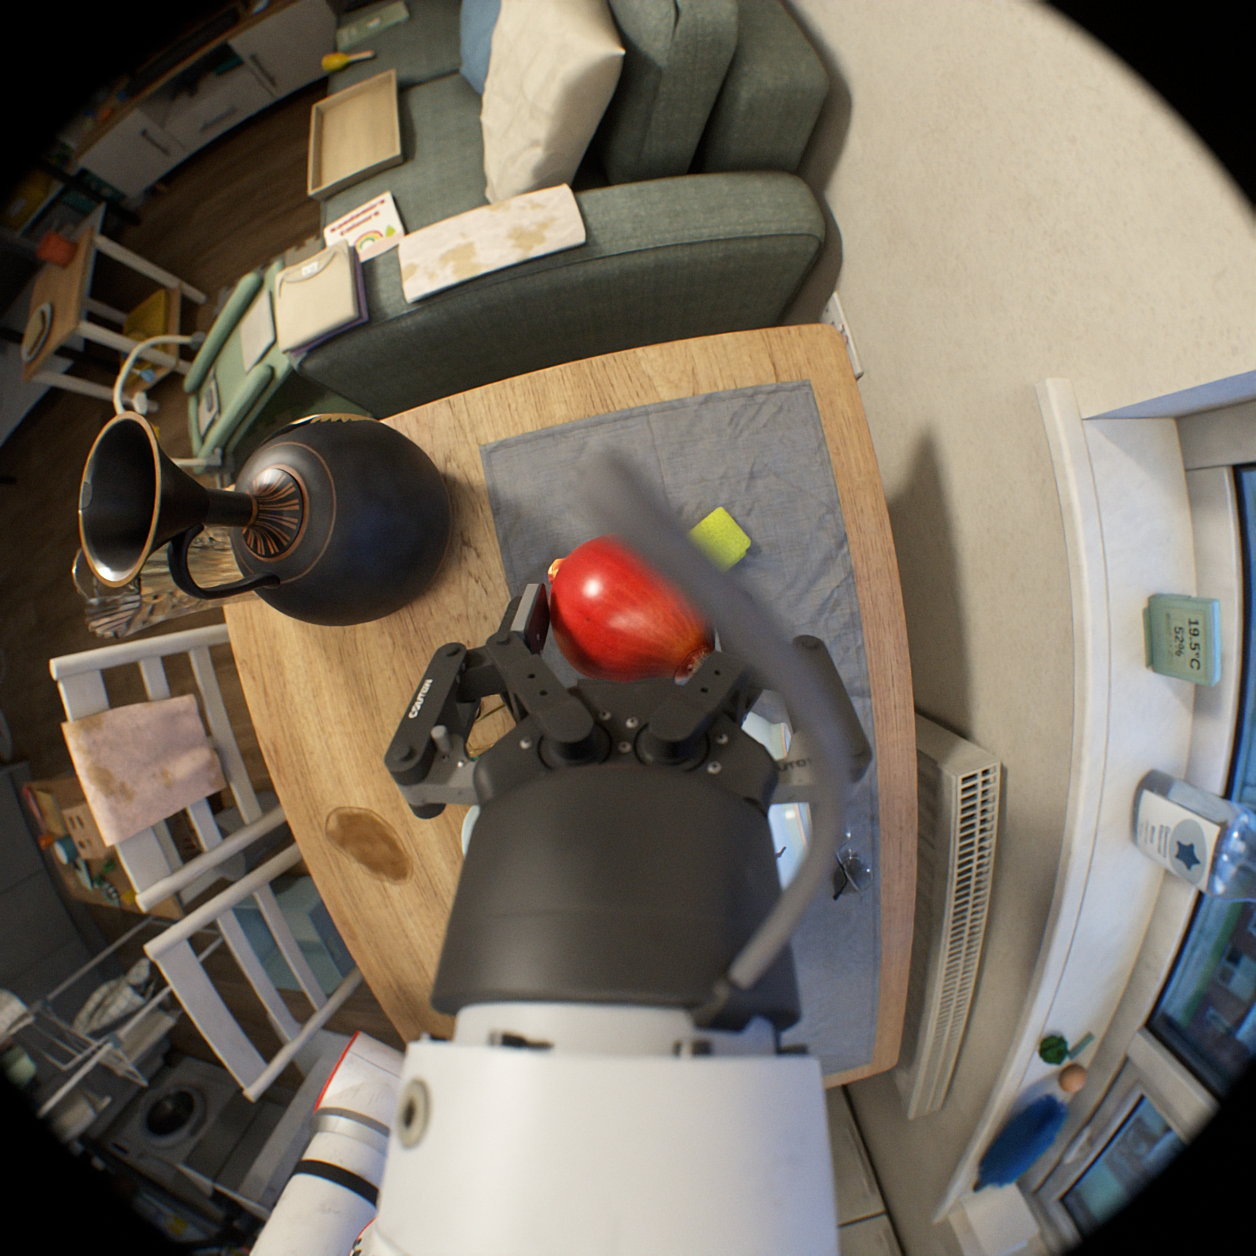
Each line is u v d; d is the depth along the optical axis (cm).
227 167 101.0
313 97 96.9
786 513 43.9
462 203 65.7
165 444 116.6
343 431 29.1
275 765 49.0
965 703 59.1
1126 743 32.9
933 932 54.9
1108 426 29.2
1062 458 30.5
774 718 46.4
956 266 37.2
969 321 39.1
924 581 64.9
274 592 29.5
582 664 20.4
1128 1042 33.7
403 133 64.1
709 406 42.8
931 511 58.8
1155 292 17.4
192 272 107.8
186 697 55.4
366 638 46.6
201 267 107.6
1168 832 28.1
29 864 120.8
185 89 67.7
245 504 23.9
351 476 28.6
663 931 6.7
